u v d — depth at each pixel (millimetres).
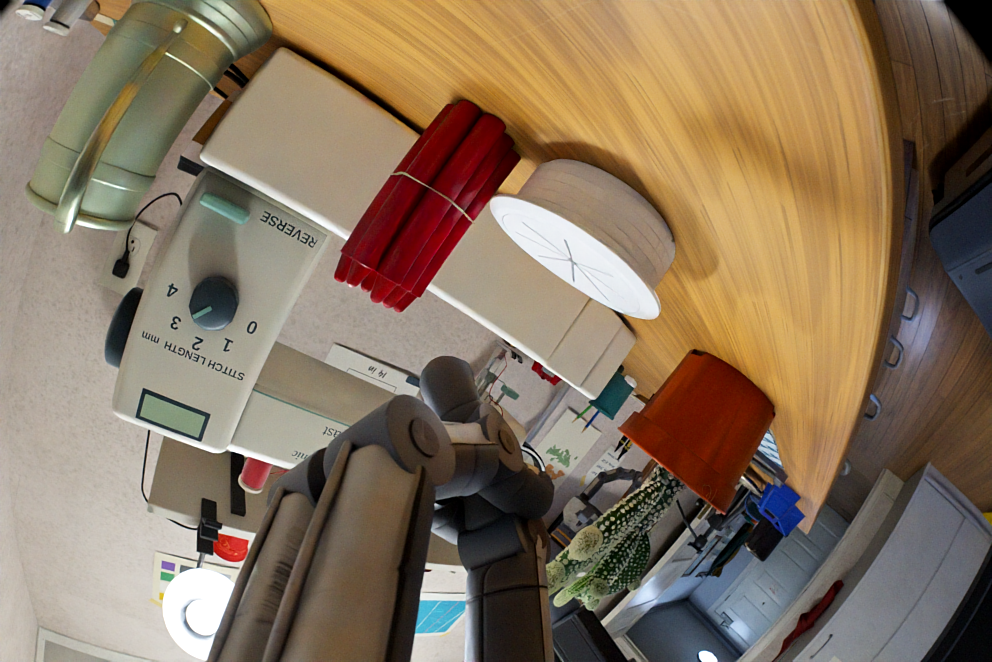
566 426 1068
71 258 353
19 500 417
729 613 4142
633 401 1175
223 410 262
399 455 61
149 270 445
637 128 99
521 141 158
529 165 180
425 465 66
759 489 687
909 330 703
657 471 289
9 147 119
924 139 238
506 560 101
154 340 211
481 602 92
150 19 66
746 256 123
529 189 157
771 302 136
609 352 378
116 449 531
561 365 356
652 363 490
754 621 3849
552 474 1155
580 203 141
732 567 4368
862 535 1538
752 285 138
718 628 4160
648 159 112
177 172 397
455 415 122
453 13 83
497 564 101
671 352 360
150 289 195
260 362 263
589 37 70
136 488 584
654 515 290
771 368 198
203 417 255
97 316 423
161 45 79
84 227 346
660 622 3666
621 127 104
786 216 85
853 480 2231
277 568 60
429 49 111
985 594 147
